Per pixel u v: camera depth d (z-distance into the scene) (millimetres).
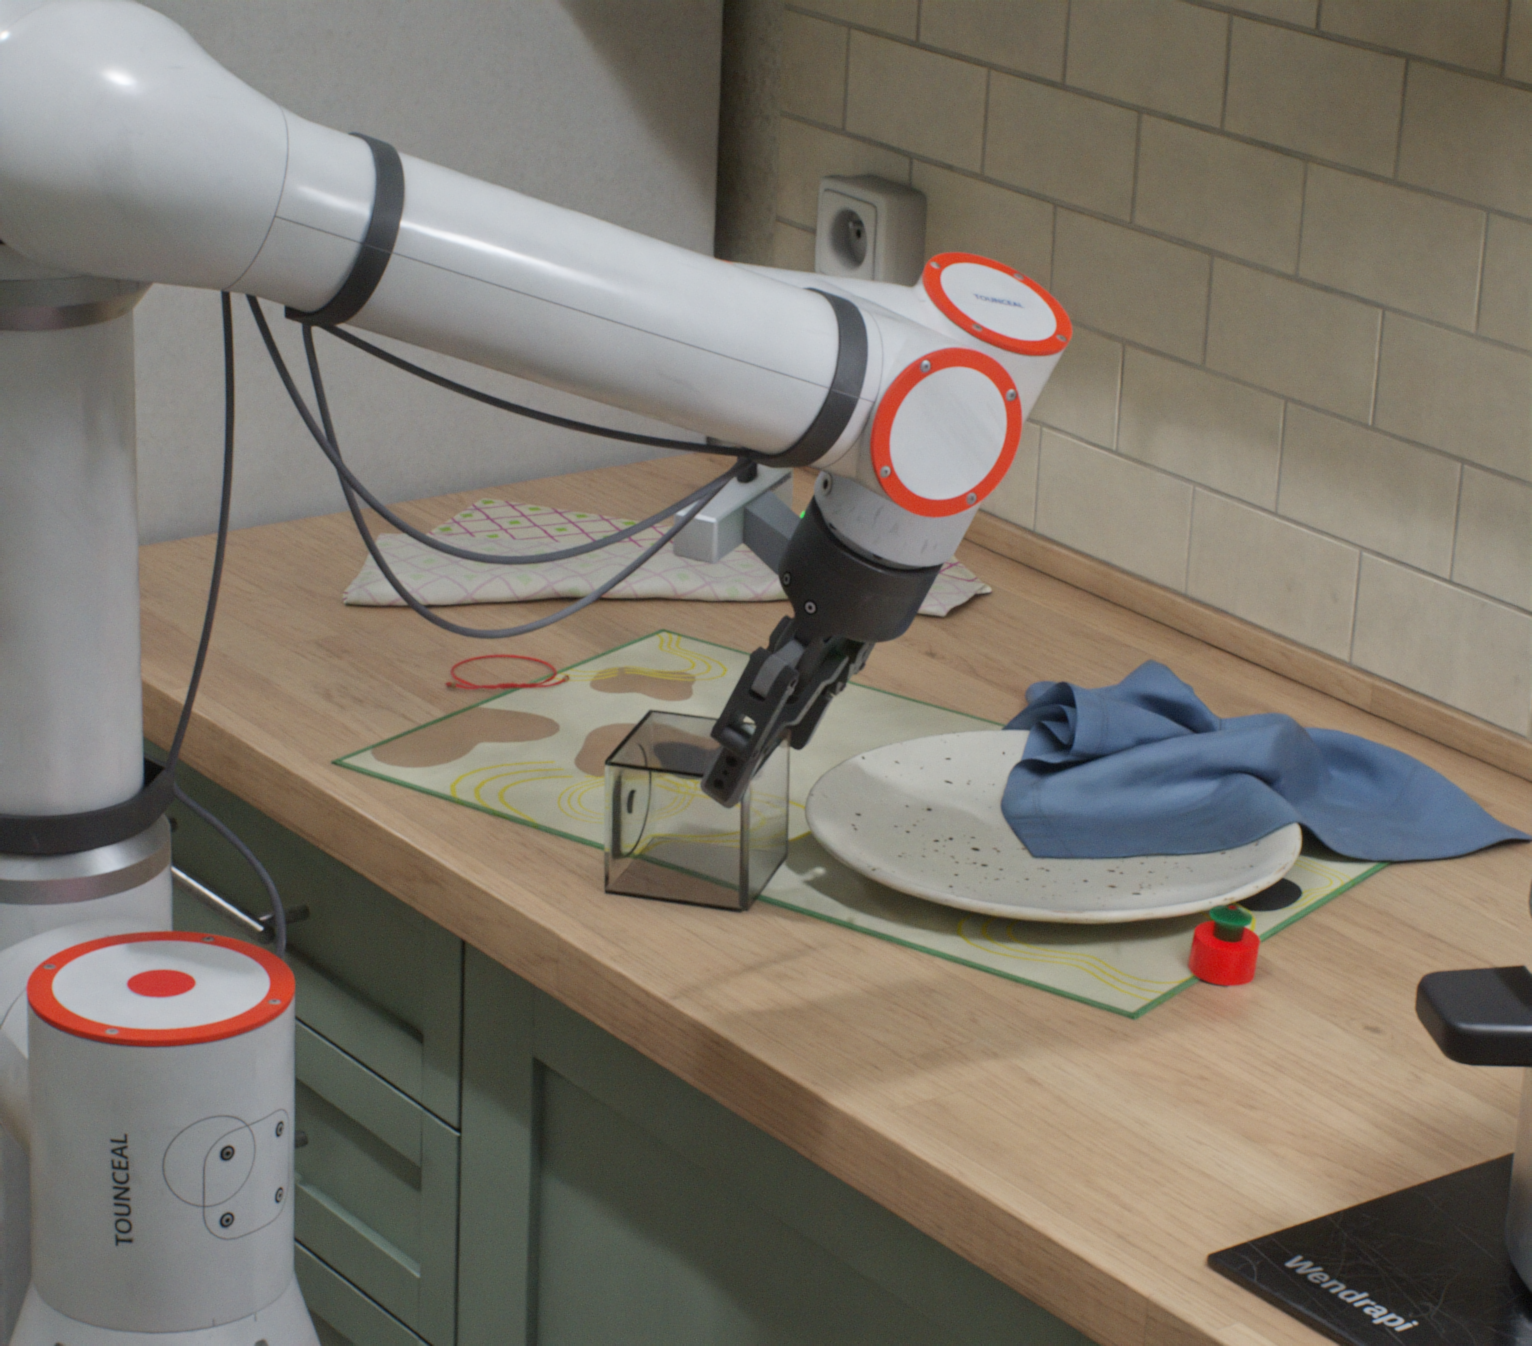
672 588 2646
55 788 1860
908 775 2326
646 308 1781
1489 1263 1822
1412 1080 2014
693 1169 2161
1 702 1845
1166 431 2621
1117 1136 1941
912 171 2788
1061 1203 1873
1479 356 2390
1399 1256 1825
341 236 1695
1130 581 2666
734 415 1827
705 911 2174
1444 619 2449
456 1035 2322
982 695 2509
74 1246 1796
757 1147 2095
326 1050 2450
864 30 2805
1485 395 2391
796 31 2864
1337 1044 2050
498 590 2625
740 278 1824
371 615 2600
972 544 2791
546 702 2459
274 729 2402
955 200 2754
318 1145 2496
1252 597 2582
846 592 2076
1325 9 2444
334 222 1692
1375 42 2415
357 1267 2465
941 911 2183
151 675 2479
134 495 1854
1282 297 2515
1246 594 2586
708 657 2547
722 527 2093
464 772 2345
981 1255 1887
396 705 2448
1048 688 2474
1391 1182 1908
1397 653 2486
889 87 2791
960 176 2746
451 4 2753
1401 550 2468
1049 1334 1923
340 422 2798
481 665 2521
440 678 2496
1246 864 2224
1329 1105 1983
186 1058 1759
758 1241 2123
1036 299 2039
